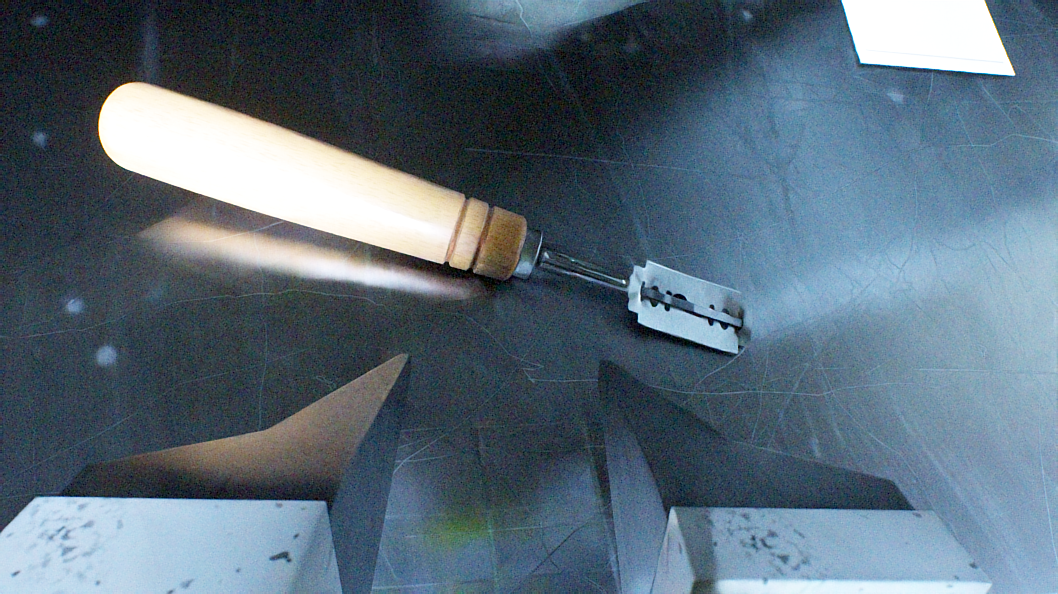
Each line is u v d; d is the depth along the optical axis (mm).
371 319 163
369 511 98
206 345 154
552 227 181
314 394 154
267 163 142
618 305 176
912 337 188
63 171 163
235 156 141
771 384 175
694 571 68
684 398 169
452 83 194
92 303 153
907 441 175
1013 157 222
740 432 168
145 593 62
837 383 178
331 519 77
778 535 73
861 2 237
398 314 164
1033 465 179
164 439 145
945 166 215
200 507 72
